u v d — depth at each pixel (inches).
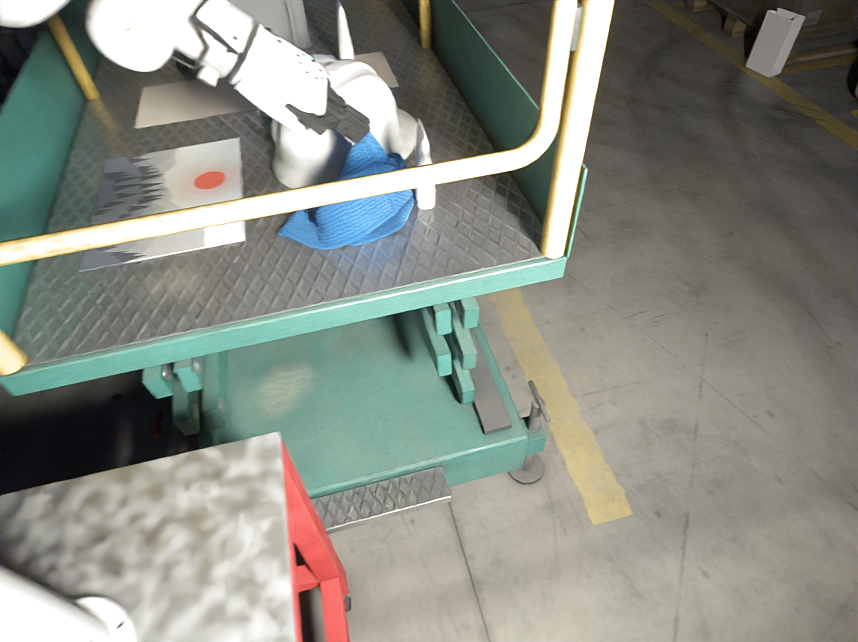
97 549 23.69
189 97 43.54
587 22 20.87
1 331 27.27
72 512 24.83
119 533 24.11
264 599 22.12
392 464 43.91
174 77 46.07
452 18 40.99
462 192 34.06
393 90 43.07
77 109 42.32
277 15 45.87
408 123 38.61
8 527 24.49
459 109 40.74
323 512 42.36
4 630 15.50
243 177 36.06
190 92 44.09
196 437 45.45
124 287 29.68
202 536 23.88
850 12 100.60
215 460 26.25
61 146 38.24
